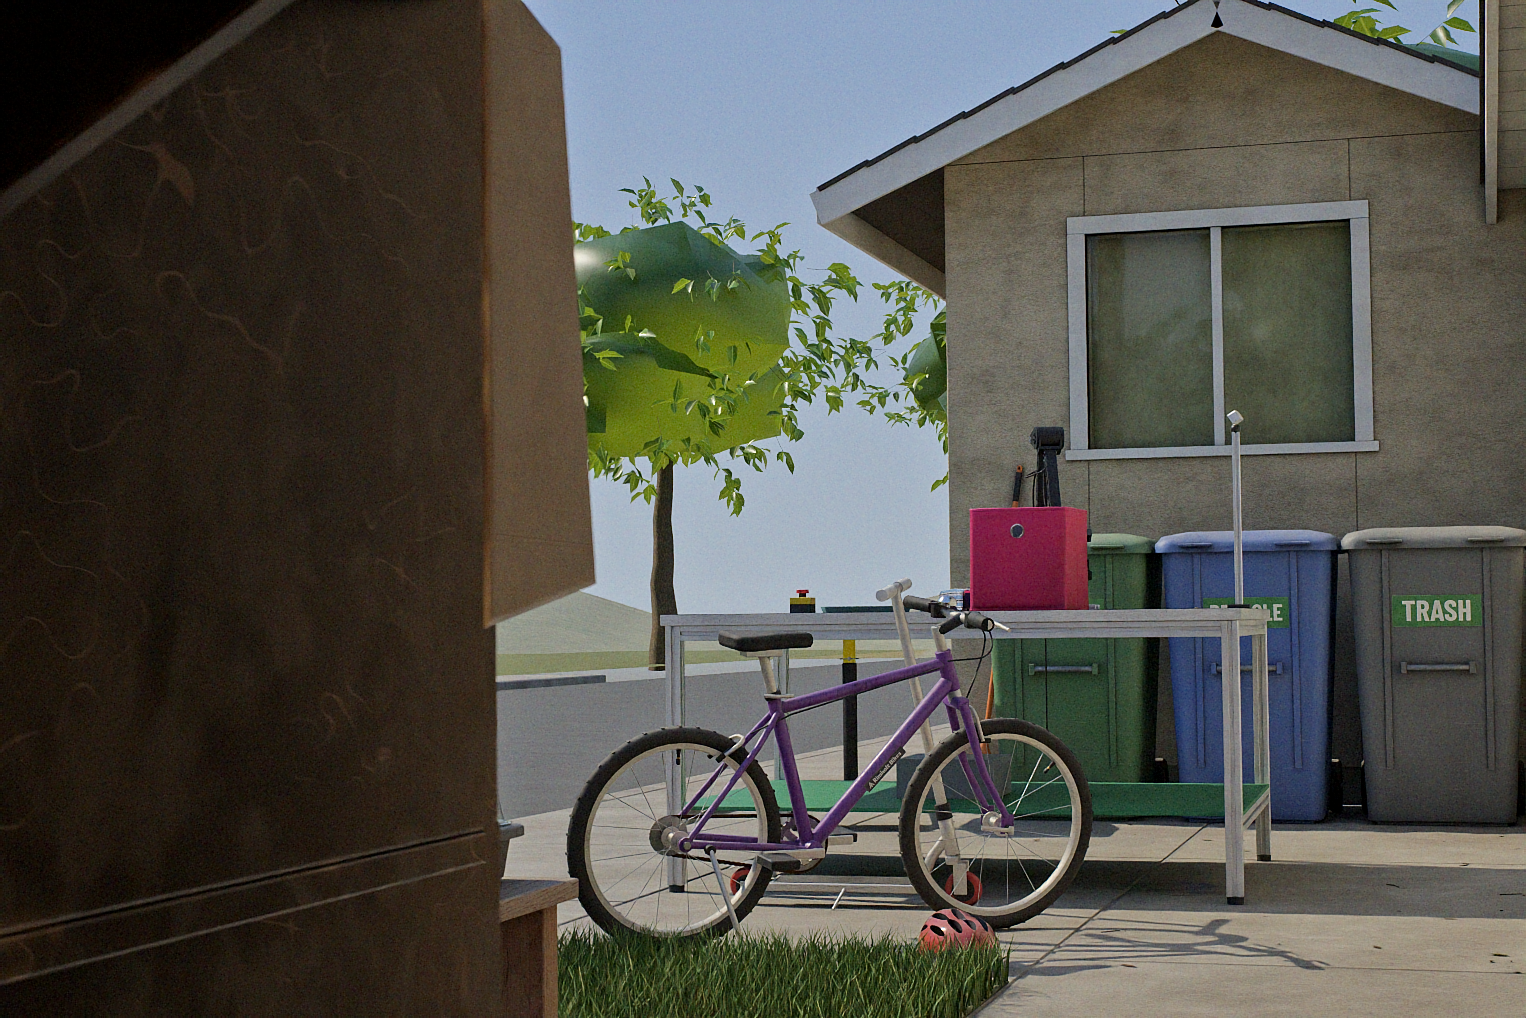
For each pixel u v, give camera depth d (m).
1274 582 8.326
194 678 0.361
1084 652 8.520
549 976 2.468
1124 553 8.476
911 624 6.242
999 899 6.153
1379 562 8.223
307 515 0.397
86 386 0.334
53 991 0.340
